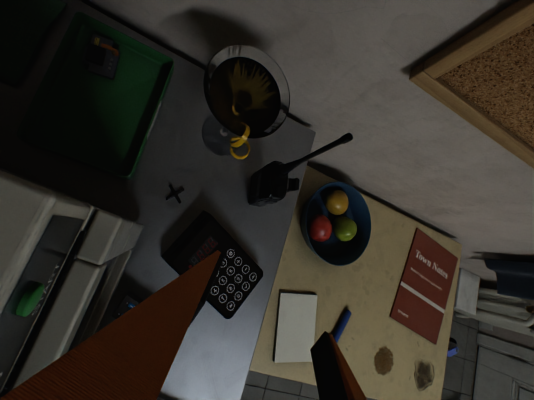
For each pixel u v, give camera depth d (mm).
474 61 325
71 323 185
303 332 685
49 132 409
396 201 837
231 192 501
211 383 455
